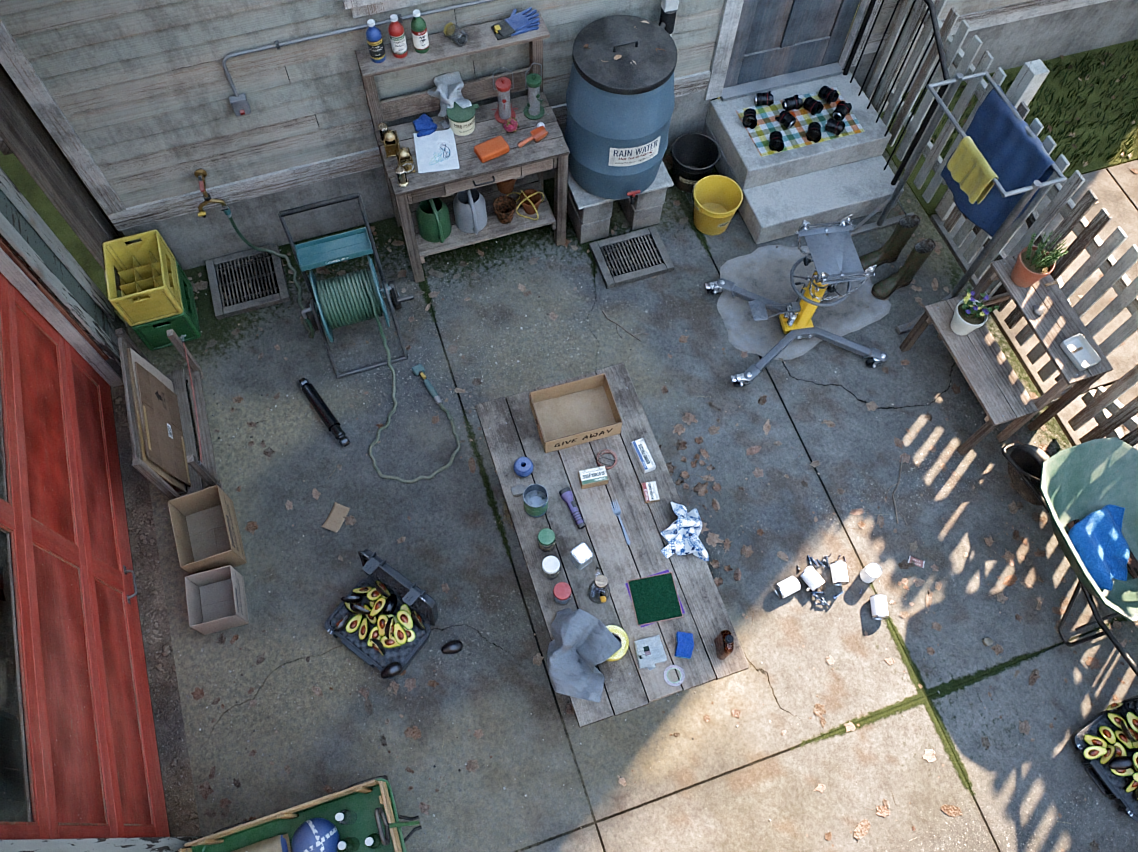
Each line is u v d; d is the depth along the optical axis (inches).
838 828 157.25
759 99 211.98
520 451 153.71
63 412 162.32
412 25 161.51
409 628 164.79
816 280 173.52
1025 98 181.52
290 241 175.38
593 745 162.45
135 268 187.39
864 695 167.67
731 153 211.80
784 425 192.40
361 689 165.53
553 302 204.64
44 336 164.25
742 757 162.21
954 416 194.55
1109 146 230.80
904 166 207.67
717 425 191.95
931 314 185.42
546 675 167.77
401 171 173.25
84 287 178.07
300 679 166.10
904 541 181.47
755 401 194.79
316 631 170.13
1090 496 171.04
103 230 187.31
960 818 158.42
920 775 161.54
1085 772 162.36
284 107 175.32
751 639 171.82
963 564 179.63
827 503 184.70
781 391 196.07
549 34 170.22
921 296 208.36
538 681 167.24
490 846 154.51
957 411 195.12
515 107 186.78
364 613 165.59
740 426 192.00
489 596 174.13
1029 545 181.79
